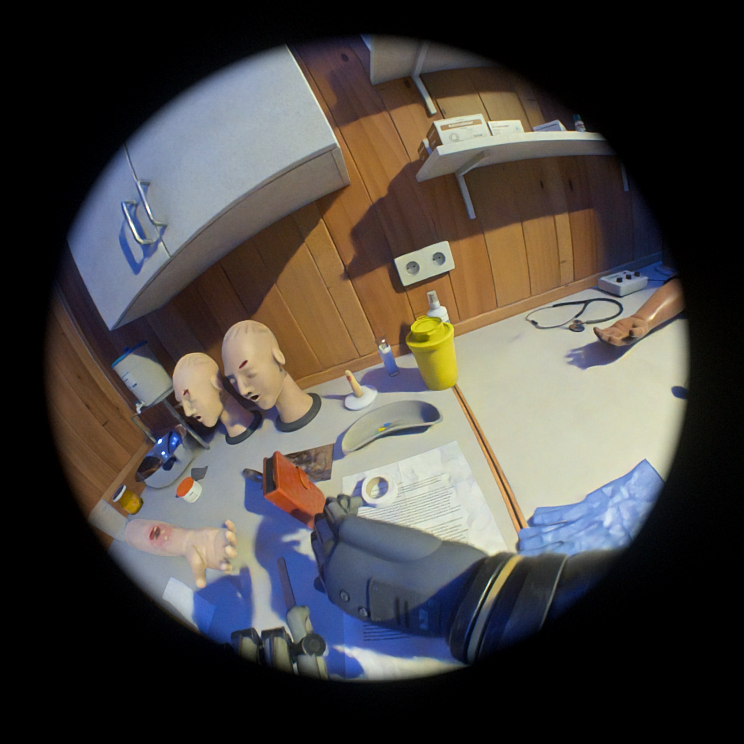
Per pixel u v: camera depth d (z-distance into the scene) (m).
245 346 0.460
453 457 0.344
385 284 0.611
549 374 0.385
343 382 0.716
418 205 0.498
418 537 0.092
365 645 0.139
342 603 0.085
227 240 0.448
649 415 0.191
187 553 0.236
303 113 0.217
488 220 0.504
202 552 0.245
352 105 0.358
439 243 0.530
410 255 0.549
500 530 0.213
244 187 0.275
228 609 0.196
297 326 0.678
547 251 0.529
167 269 0.364
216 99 0.181
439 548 0.084
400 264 0.562
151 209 0.269
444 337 0.426
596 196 0.405
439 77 0.298
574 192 0.418
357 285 0.613
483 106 0.334
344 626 0.166
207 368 0.566
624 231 0.439
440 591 0.065
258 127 0.223
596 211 0.431
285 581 0.238
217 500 0.441
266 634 0.069
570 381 0.342
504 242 0.531
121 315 0.381
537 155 0.360
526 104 0.301
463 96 0.323
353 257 0.573
